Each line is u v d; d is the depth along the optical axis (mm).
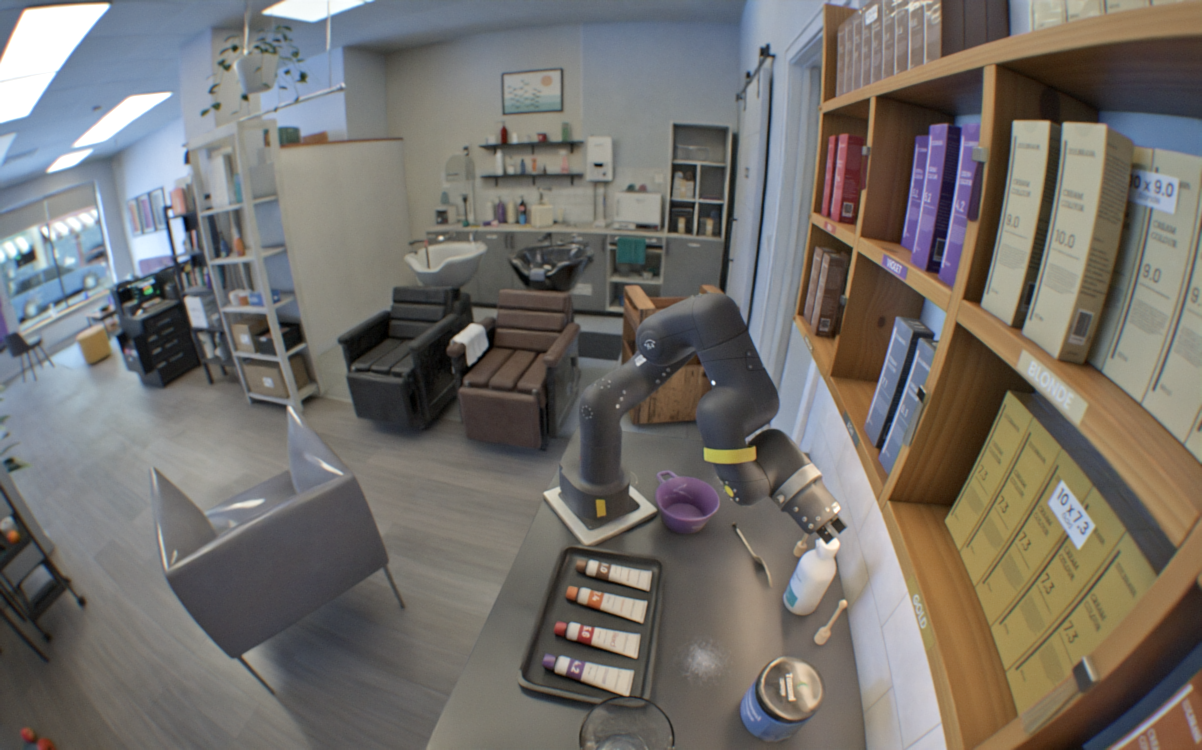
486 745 498
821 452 986
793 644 624
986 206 256
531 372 2506
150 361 3146
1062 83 169
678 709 547
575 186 4407
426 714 1252
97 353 3849
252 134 2748
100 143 3677
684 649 638
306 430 1518
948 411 341
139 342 3002
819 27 972
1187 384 99
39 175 3439
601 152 4088
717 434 573
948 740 189
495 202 4682
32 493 1789
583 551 813
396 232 4806
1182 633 66
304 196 3369
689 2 2864
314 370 3072
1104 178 134
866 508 685
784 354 2009
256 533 1071
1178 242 99
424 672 1399
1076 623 154
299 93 3774
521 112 4140
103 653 1087
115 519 1806
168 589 1502
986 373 314
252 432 2725
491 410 2403
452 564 1873
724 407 569
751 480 568
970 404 331
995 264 257
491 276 4663
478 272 4676
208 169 2277
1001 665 214
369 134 4247
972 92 294
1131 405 139
